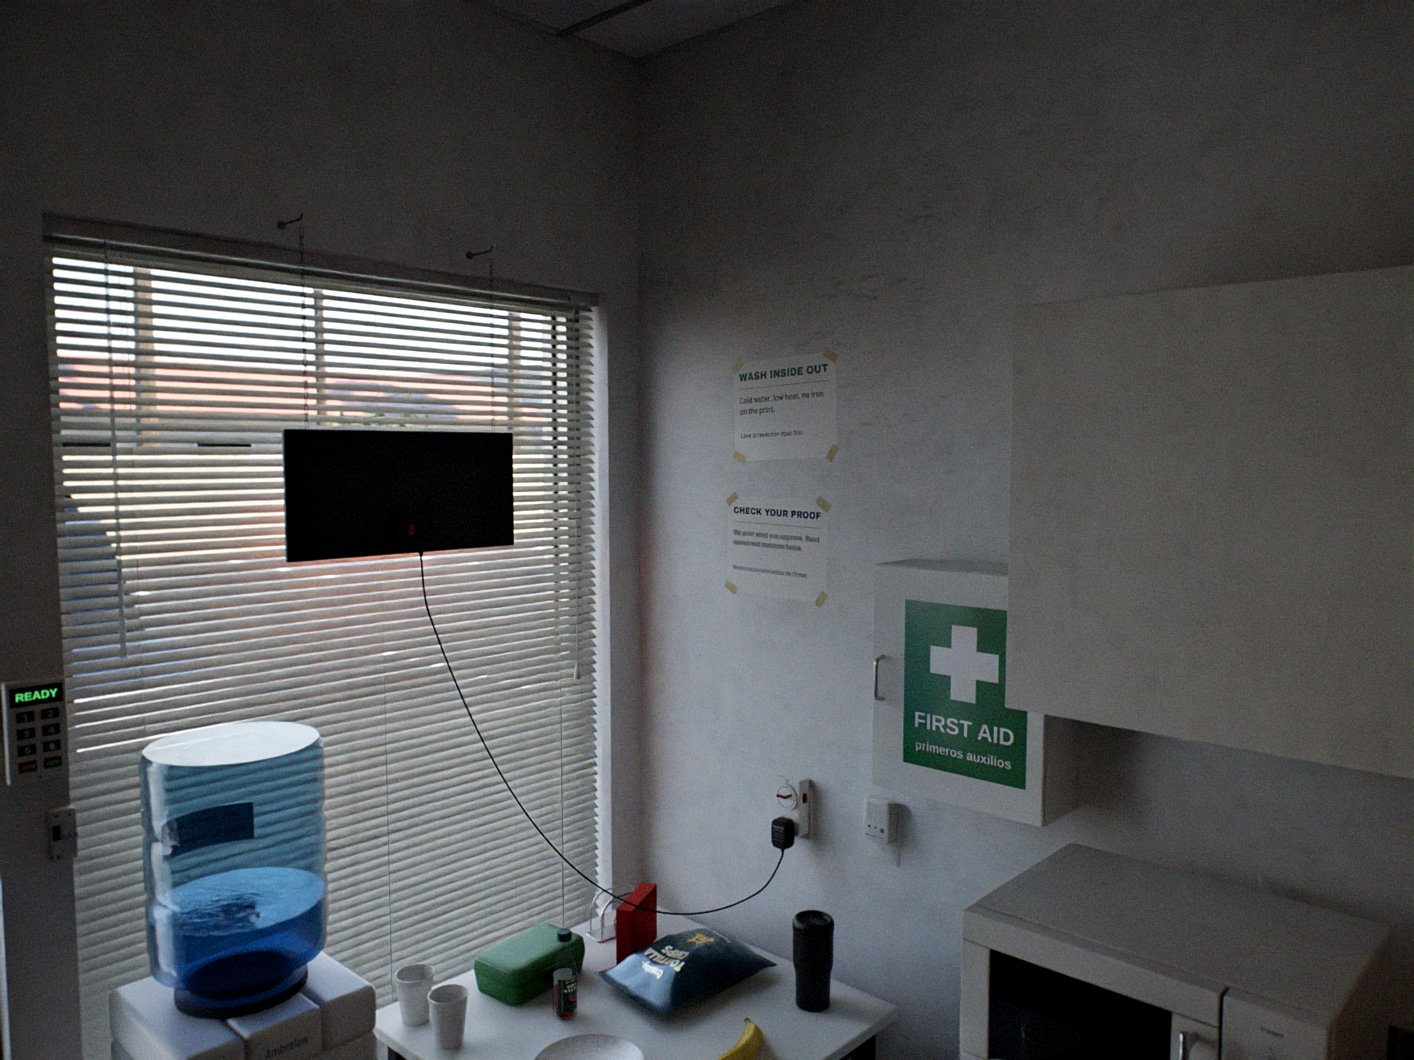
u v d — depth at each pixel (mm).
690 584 2478
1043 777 1750
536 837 2465
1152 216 1714
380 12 2018
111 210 1697
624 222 2499
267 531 1954
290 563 1988
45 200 1629
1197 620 1391
